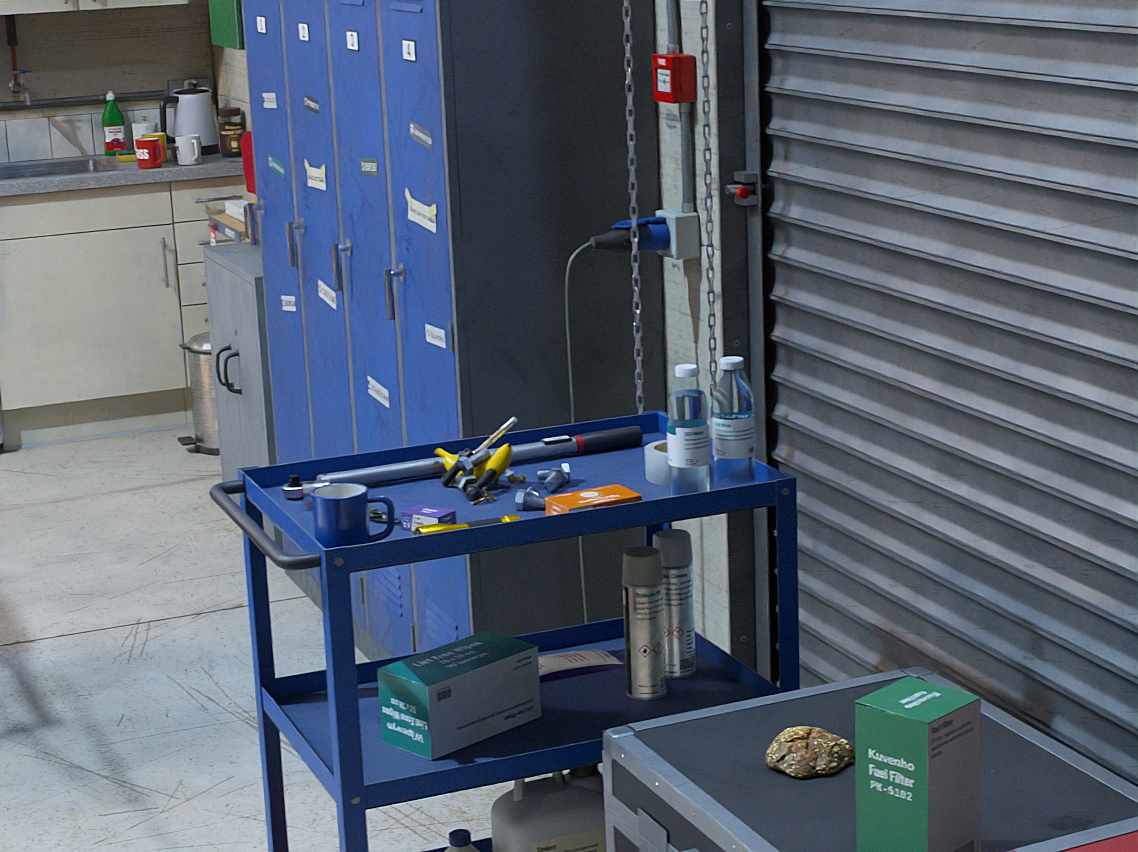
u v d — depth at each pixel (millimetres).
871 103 3698
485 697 3372
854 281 3832
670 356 4431
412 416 4610
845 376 3935
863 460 3902
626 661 3530
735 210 4145
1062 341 3269
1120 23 3045
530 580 4440
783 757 2890
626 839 3038
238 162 7344
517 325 4311
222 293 6111
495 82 4188
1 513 6578
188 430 7499
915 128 3602
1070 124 3190
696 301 4280
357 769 3134
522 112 4222
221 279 6100
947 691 2576
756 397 4218
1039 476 3383
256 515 3521
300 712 3531
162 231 7314
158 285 7347
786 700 3144
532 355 4337
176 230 7331
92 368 7322
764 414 4196
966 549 3598
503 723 3409
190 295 7395
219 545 6161
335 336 5096
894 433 3794
